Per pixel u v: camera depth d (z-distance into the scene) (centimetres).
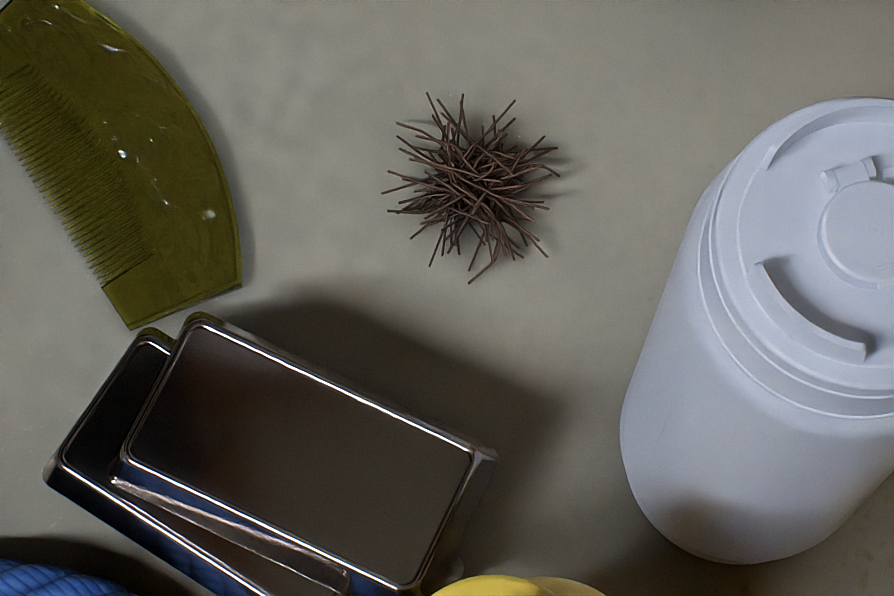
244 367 53.8
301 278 60.0
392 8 62.3
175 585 57.6
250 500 52.9
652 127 61.4
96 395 54.9
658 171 61.0
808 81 61.8
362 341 59.6
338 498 52.9
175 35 61.9
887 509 58.5
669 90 61.7
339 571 52.8
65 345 59.4
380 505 52.9
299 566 53.4
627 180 60.9
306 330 59.6
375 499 52.9
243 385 53.7
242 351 53.9
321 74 61.7
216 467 53.1
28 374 59.2
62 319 59.6
